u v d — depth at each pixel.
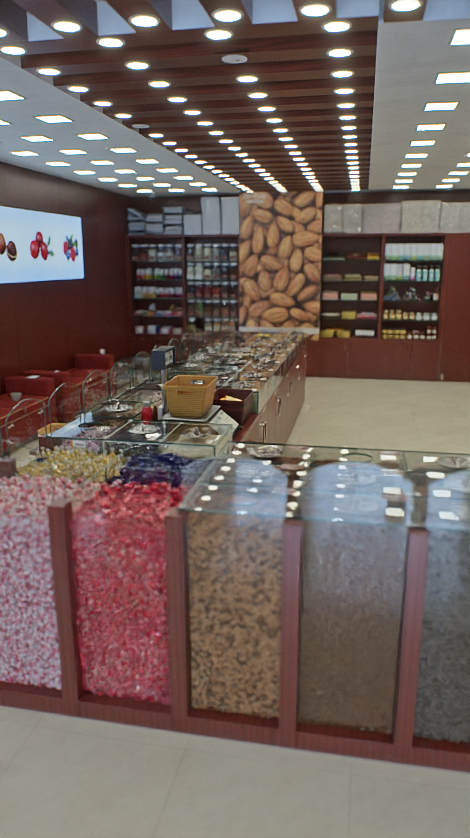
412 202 9.024
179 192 9.508
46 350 7.610
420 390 8.911
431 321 9.674
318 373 9.852
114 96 3.986
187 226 9.798
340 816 2.071
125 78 3.593
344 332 9.665
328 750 2.331
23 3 2.482
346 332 9.659
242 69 3.462
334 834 2.004
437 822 2.045
